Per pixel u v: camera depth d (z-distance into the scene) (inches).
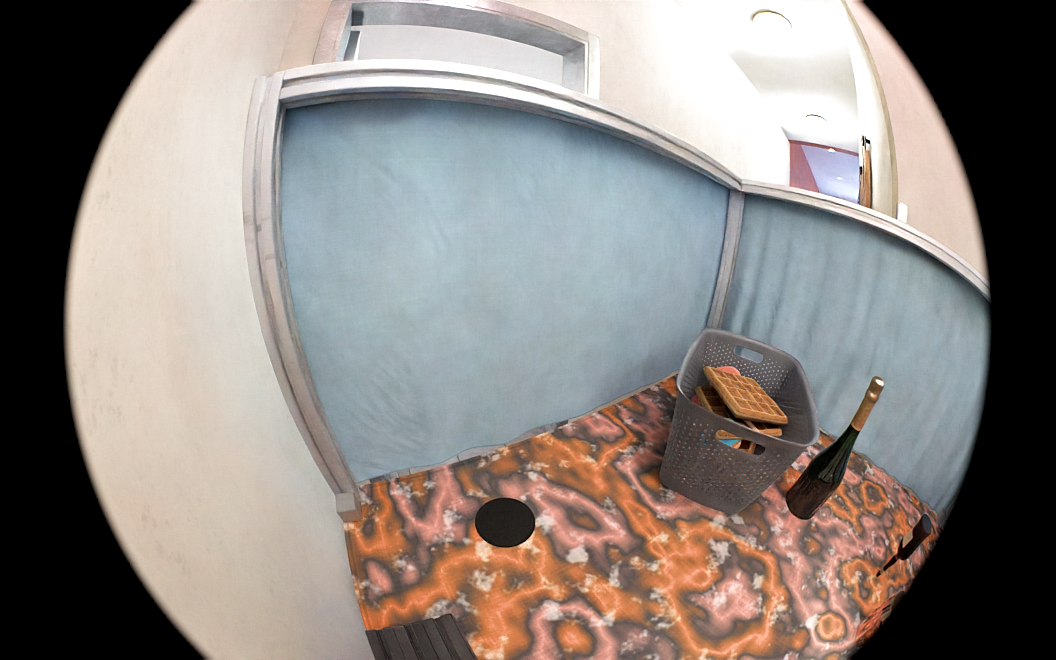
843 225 16.00
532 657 7.36
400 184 12.37
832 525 9.46
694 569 11.29
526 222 16.74
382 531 13.68
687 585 10.36
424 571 11.74
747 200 26.60
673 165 21.25
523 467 20.33
